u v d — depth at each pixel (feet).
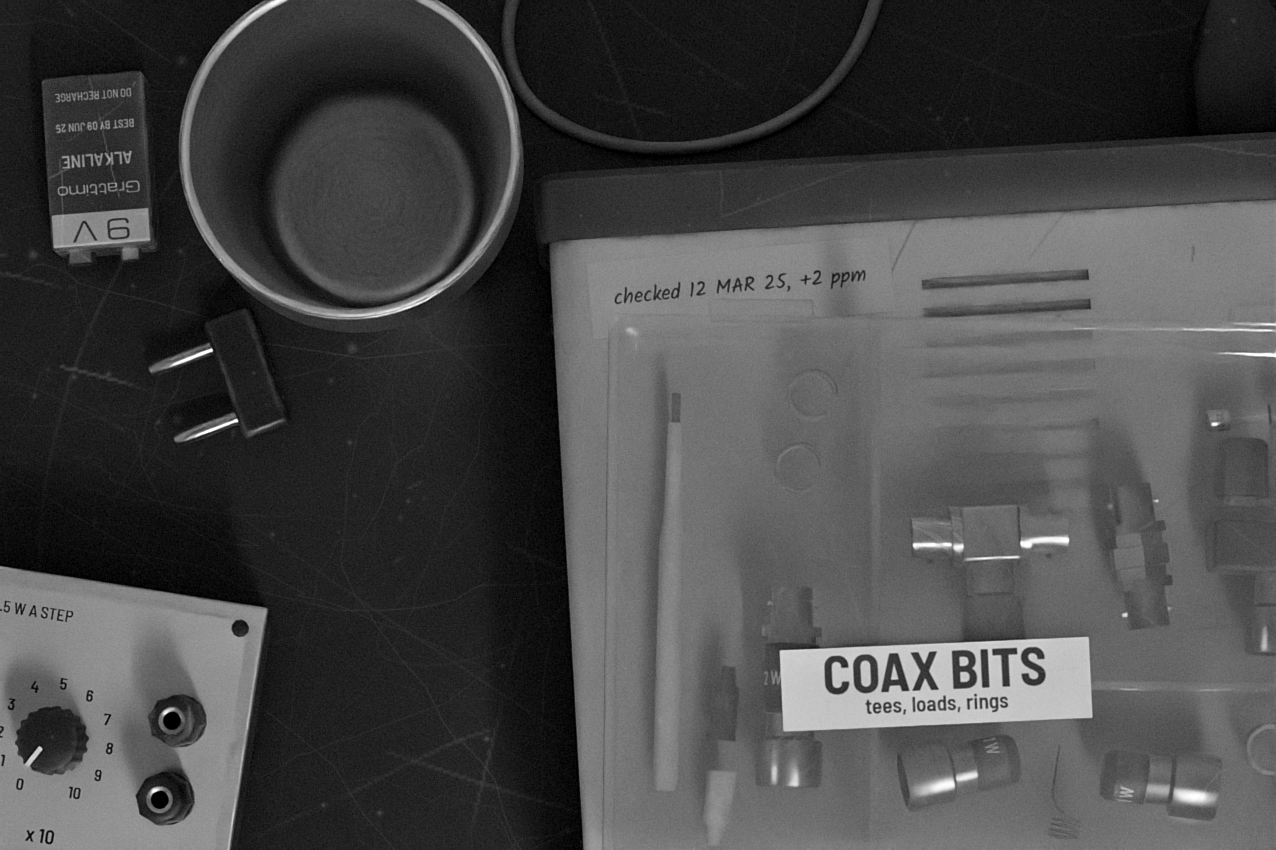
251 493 3.135
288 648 3.123
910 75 3.169
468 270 2.844
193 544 3.131
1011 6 3.174
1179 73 3.170
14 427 3.138
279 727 3.117
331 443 3.139
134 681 3.008
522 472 3.137
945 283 2.910
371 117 3.138
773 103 3.166
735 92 3.167
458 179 3.134
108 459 3.136
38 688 3.007
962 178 2.903
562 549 3.132
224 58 2.873
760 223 2.901
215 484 3.135
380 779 3.114
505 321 3.148
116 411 3.140
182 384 3.142
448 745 3.117
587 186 2.901
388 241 3.129
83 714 3.006
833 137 3.164
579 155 3.161
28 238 3.153
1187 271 2.907
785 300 2.903
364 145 3.136
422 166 3.134
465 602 3.127
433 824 3.111
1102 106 3.167
